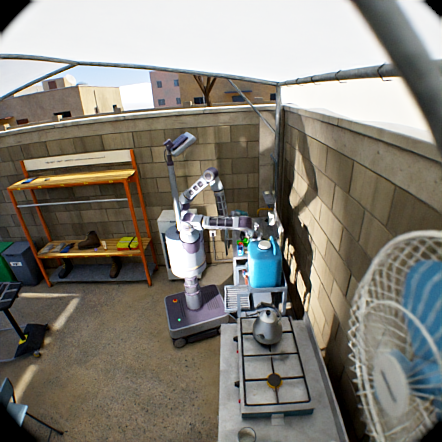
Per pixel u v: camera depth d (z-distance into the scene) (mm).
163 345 2641
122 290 3448
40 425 1817
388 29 136
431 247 792
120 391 2183
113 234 3675
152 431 1872
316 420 1166
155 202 3450
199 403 2084
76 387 2199
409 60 143
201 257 2380
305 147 2210
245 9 534
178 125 3002
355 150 1306
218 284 3470
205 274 3676
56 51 1220
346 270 1489
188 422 1940
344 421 1484
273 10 517
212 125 3003
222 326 1751
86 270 3688
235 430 1154
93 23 686
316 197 1984
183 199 2345
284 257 3381
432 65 142
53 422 1869
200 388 2208
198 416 1983
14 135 3007
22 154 3124
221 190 2192
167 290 3413
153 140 3080
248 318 1659
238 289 2566
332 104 1426
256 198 3423
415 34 135
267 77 2394
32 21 621
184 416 1985
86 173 3115
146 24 697
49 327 2860
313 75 1517
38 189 3353
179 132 3039
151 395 2153
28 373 2289
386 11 130
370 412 1156
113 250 3337
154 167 3231
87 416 1957
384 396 333
